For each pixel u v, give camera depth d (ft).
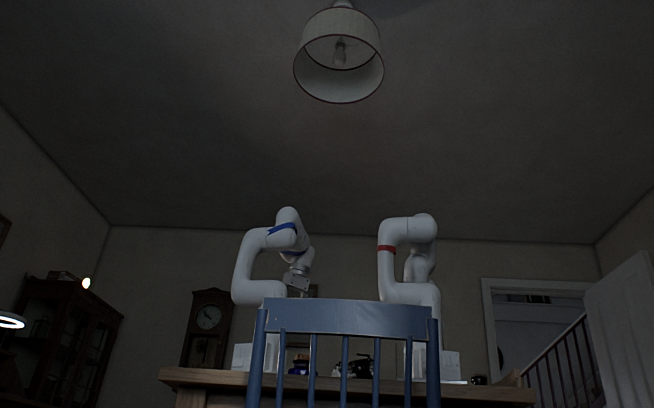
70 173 11.648
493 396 3.534
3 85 9.052
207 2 7.160
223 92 8.831
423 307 3.348
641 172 10.106
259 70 8.296
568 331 15.673
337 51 6.489
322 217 12.742
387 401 3.769
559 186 10.759
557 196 11.120
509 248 13.146
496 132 9.299
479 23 7.165
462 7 6.948
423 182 10.982
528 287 12.487
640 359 10.021
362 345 11.904
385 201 11.820
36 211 10.713
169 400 11.378
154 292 12.846
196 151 10.507
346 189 11.458
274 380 3.654
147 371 11.754
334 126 9.469
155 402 11.365
